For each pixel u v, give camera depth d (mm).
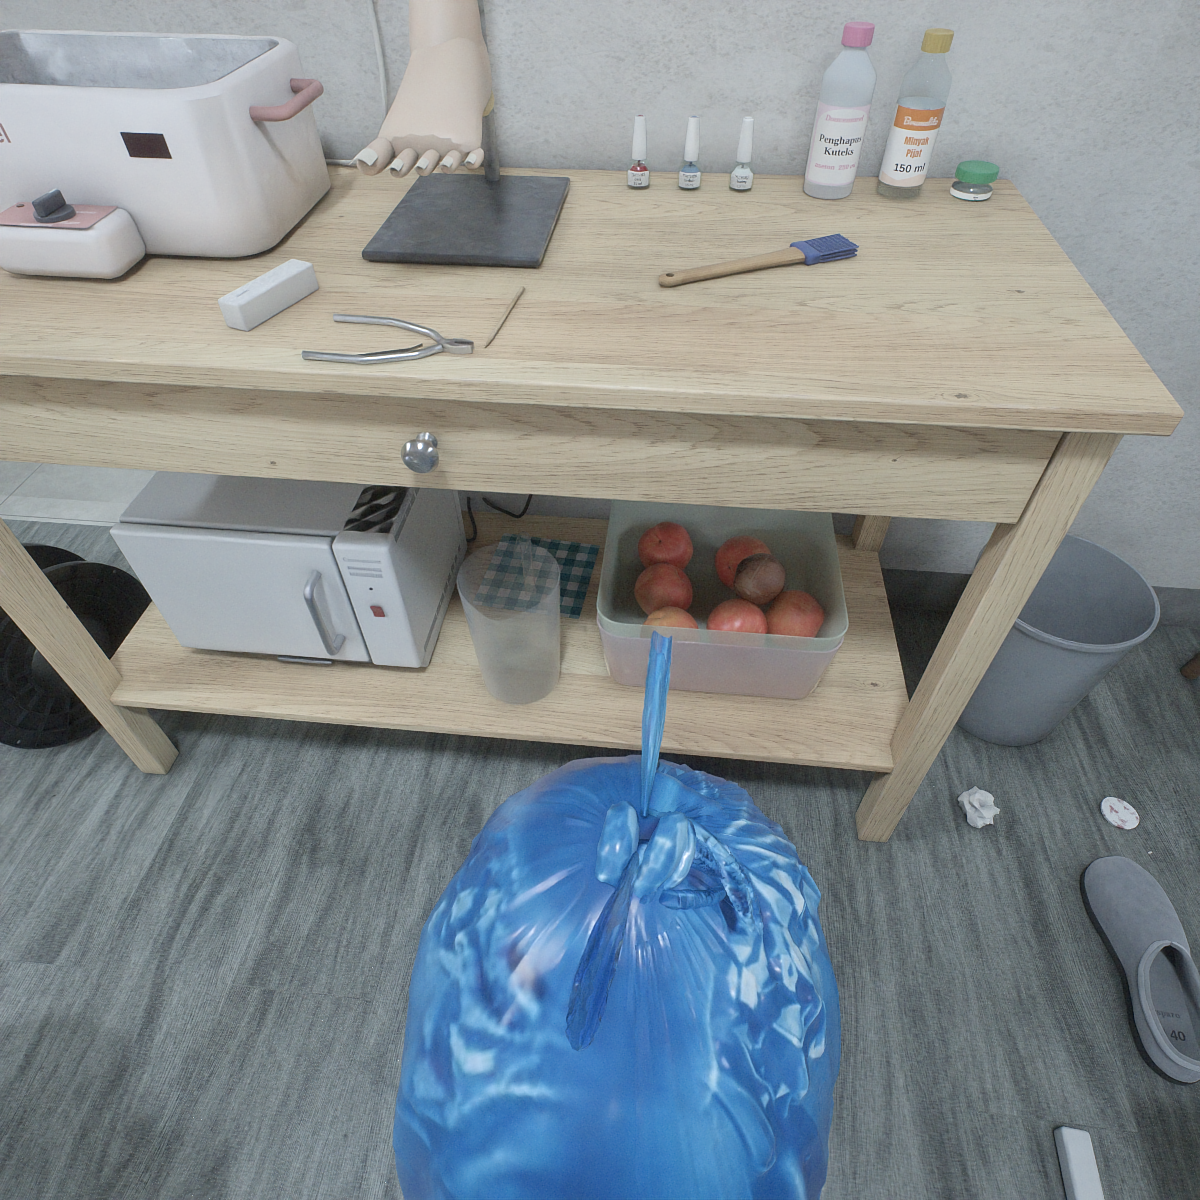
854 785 1195
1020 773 1208
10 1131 899
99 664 1054
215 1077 932
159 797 1192
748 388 602
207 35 819
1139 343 1045
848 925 1049
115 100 672
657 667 571
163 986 1004
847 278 736
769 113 897
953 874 1097
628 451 678
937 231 810
